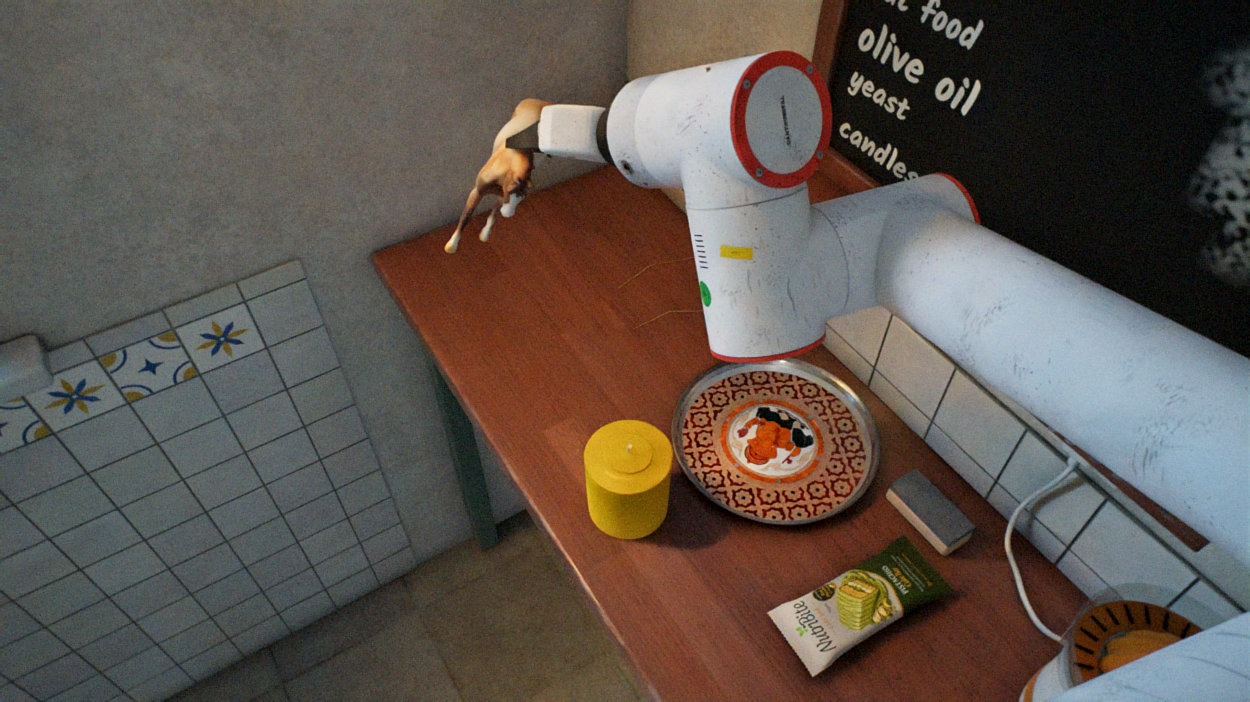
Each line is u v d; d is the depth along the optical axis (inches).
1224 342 26.49
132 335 45.84
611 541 38.33
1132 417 15.32
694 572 37.33
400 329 56.57
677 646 35.17
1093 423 16.10
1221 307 26.11
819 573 37.29
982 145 31.33
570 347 45.97
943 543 37.38
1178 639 27.69
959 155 32.44
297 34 40.55
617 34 50.58
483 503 72.00
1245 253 24.85
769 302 21.31
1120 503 33.23
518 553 77.13
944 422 39.91
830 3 34.43
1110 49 25.81
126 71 37.61
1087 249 29.32
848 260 21.63
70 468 49.24
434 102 46.90
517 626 72.64
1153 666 9.90
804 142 20.47
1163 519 27.62
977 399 37.35
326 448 59.75
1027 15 27.69
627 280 49.35
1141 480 15.47
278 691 69.12
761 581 37.05
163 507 55.06
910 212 21.72
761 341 21.66
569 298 48.40
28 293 41.64
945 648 35.08
